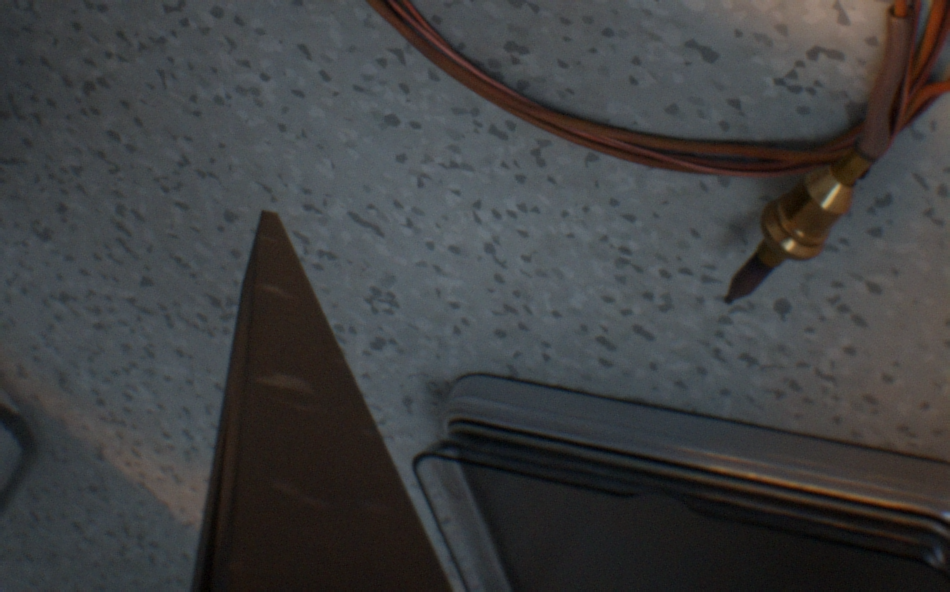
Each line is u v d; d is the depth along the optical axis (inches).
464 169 13.73
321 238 15.04
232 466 6.41
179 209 15.63
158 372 17.51
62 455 19.45
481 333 14.95
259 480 6.15
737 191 12.66
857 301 12.86
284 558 5.87
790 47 11.64
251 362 6.67
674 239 13.24
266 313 6.94
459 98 13.25
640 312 13.93
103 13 14.36
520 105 12.81
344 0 13.10
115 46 14.56
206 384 17.28
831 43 11.47
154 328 17.03
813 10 11.37
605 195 13.25
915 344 12.89
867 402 13.49
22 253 17.17
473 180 13.77
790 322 13.29
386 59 13.31
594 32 12.27
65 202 16.31
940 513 13.33
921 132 11.63
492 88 12.83
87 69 14.91
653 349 14.15
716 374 14.02
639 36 12.12
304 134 14.27
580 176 13.24
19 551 21.47
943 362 12.88
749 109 12.12
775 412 14.01
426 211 14.24
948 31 10.96
